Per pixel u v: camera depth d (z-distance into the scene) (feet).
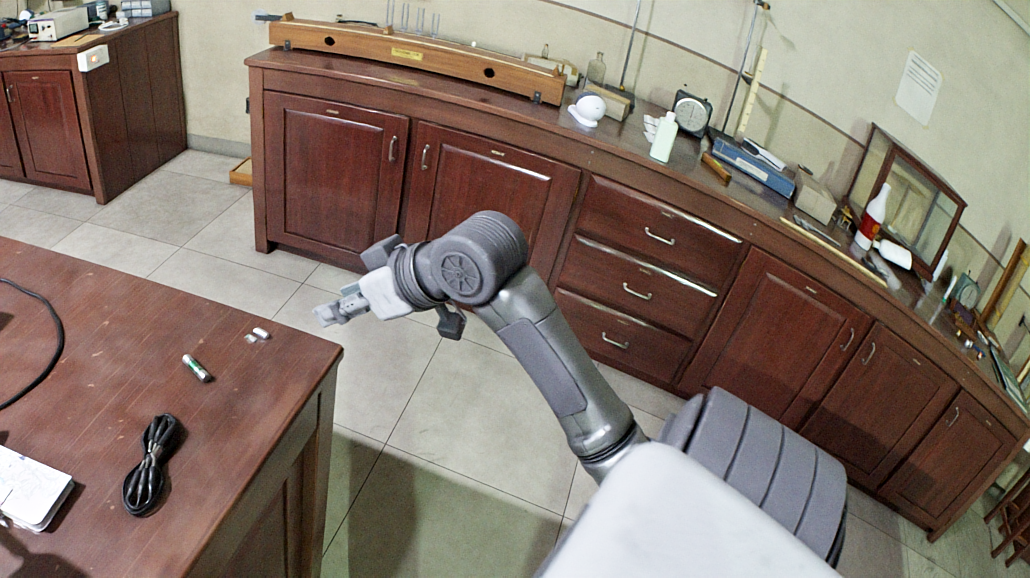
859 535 5.287
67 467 2.408
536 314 1.602
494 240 1.571
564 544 0.481
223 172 9.897
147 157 9.664
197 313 3.011
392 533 5.545
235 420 2.575
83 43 7.091
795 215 4.495
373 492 5.828
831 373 4.940
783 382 5.442
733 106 5.515
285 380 2.723
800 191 4.567
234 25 8.225
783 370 5.350
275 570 3.670
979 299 4.187
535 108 5.310
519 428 6.347
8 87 7.959
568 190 5.494
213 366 2.775
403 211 6.781
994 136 2.534
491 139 5.560
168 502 2.314
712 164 4.889
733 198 4.496
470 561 5.356
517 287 1.606
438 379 6.781
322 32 5.945
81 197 9.486
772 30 4.361
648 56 5.744
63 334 2.922
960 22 1.934
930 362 3.863
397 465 6.030
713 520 0.413
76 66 7.272
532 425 6.377
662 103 6.120
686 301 5.594
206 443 2.496
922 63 2.926
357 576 5.270
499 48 6.776
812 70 4.358
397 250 1.878
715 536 0.404
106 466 2.415
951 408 3.881
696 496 0.429
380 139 6.148
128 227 8.781
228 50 8.644
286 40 6.201
